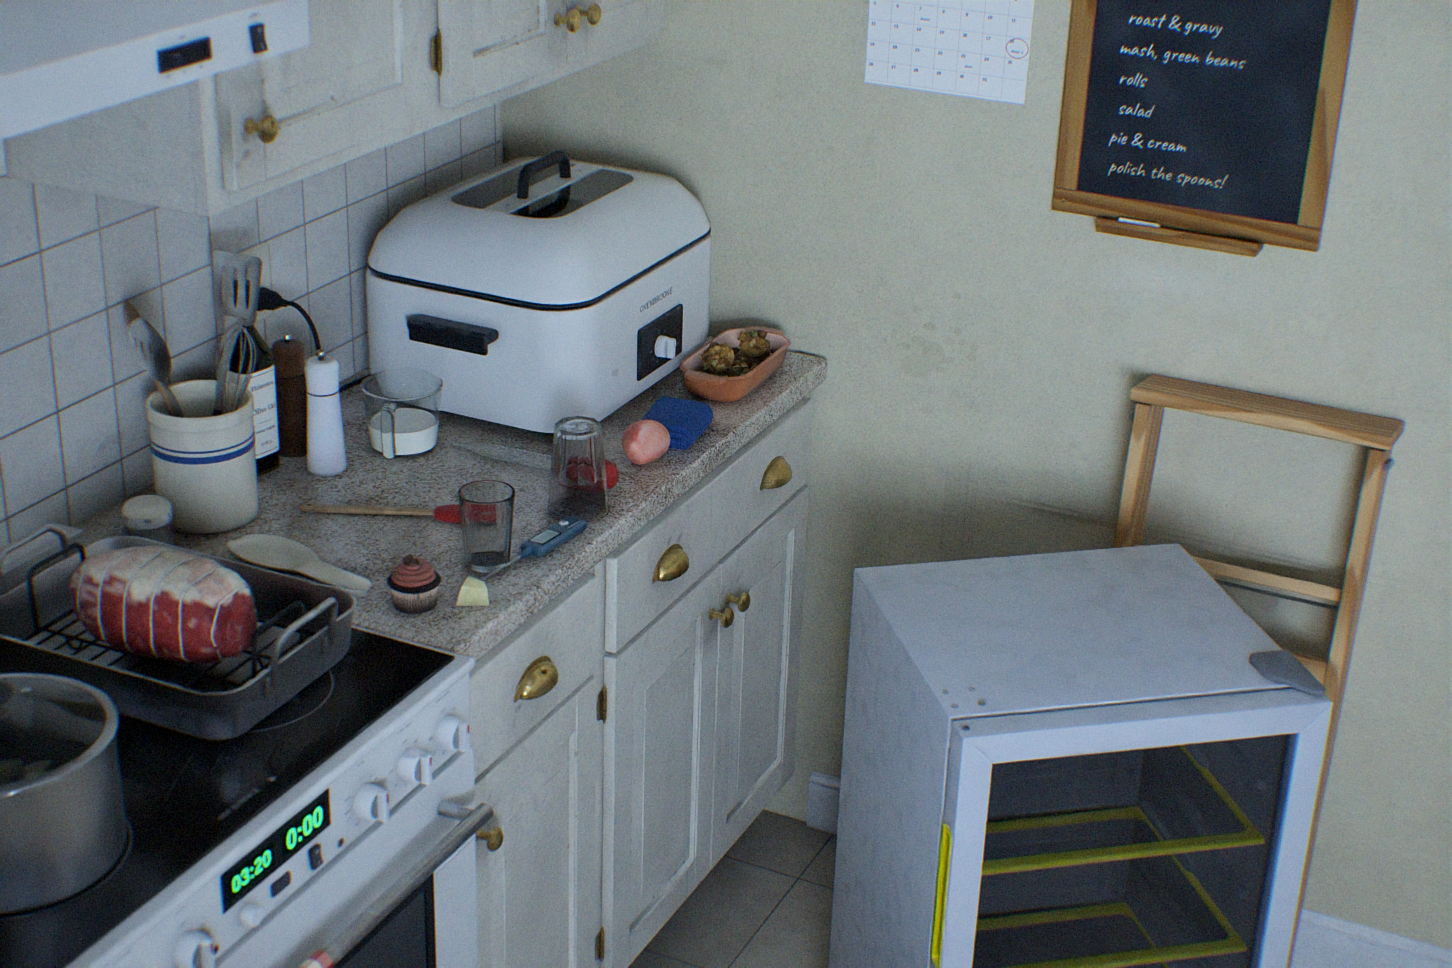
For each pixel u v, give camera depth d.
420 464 2.974
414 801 2.405
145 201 2.437
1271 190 3.009
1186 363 3.170
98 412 2.755
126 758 2.229
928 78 3.179
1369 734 3.258
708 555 3.152
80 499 2.758
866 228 3.324
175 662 2.416
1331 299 3.037
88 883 2.012
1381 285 2.998
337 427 2.909
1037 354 3.273
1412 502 3.093
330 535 2.755
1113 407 3.248
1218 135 3.014
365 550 2.718
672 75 3.378
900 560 3.519
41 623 2.468
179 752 2.243
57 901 1.994
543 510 2.846
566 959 3.003
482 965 2.741
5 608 2.412
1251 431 3.163
